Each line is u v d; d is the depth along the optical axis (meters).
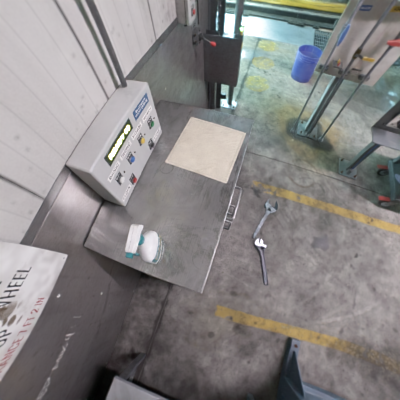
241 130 0.979
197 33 1.153
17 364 0.597
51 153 0.528
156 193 0.863
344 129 2.133
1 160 0.404
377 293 1.490
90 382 1.143
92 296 0.943
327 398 1.198
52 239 0.613
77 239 0.745
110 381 1.305
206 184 0.875
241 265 1.622
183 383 1.299
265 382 1.291
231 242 1.693
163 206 0.841
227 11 3.157
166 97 1.145
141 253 0.632
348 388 1.268
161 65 0.961
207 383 1.297
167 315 1.485
